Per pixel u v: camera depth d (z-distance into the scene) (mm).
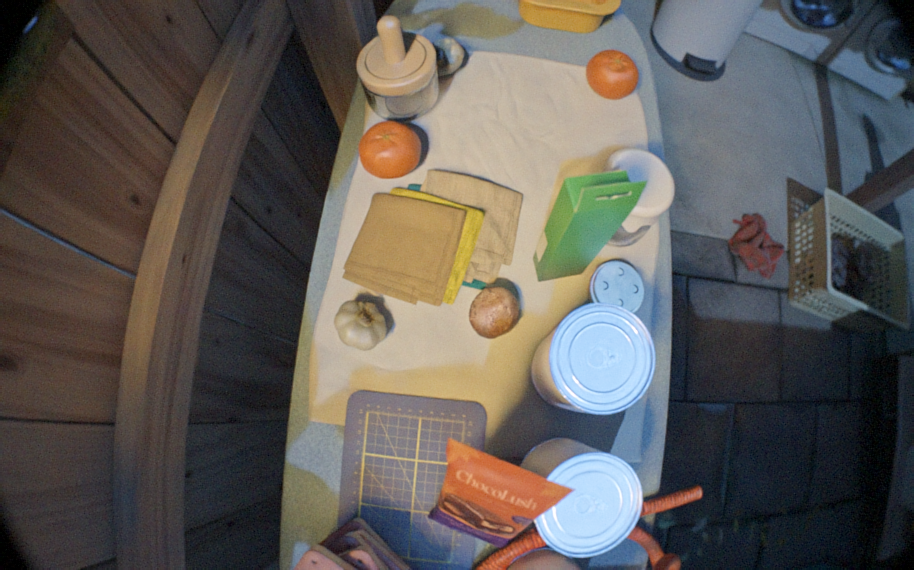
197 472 466
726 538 1162
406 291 443
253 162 560
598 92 484
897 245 1161
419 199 447
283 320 734
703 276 1365
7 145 161
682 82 1544
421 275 440
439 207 439
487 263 448
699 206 1417
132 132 310
